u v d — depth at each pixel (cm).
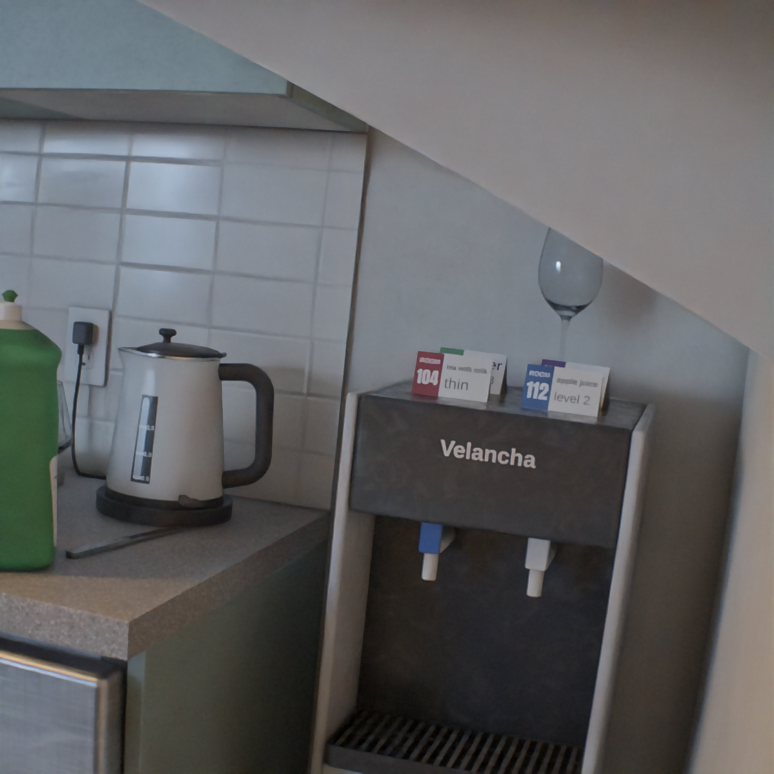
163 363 147.1
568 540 123.0
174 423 147.2
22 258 176.7
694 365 152.9
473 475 125.0
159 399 147.0
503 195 32.8
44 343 118.8
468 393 132.8
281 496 168.4
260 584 142.3
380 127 33.5
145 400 147.3
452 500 125.8
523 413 124.6
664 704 157.3
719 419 152.5
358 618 139.9
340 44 33.6
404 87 33.2
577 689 136.5
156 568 127.3
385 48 33.3
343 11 33.5
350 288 163.3
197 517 148.1
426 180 160.4
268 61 34.3
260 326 167.2
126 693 115.9
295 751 164.8
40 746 111.9
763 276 31.1
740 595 101.0
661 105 31.4
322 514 164.3
